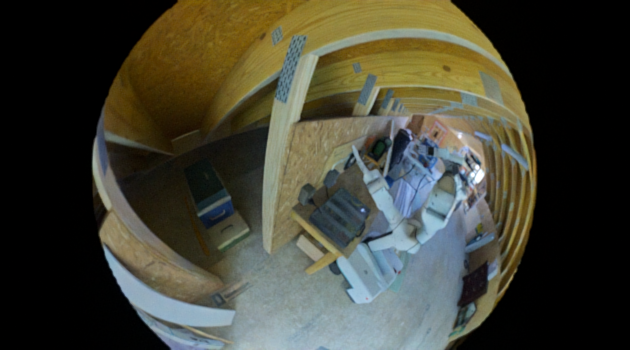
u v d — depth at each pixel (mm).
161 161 1282
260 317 691
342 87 815
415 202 2411
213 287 642
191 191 880
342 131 676
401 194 2507
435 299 899
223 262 957
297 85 322
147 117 301
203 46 208
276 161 503
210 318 333
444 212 390
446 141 6966
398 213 618
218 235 987
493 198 1504
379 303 979
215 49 272
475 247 1363
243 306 720
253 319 651
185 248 845
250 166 1930
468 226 2460
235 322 554
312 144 549
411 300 974
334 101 1516
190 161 1600
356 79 731
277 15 208
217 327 414
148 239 160
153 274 134
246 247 1160
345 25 167
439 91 727
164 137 839
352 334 675
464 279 995
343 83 797
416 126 6149
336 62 742
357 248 1087
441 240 1876
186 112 767
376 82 663
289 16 211
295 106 366
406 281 1206
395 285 1131
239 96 527
